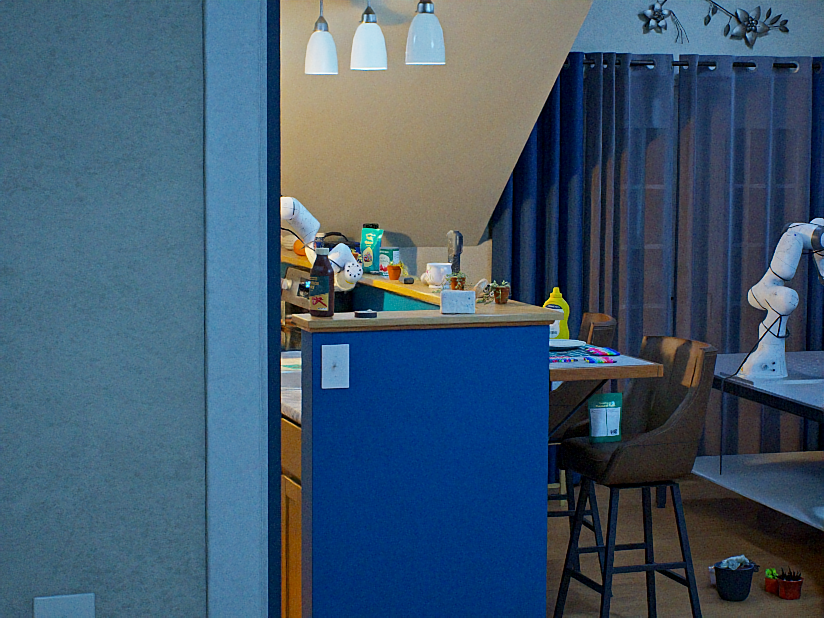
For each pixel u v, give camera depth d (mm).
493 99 8001
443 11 7445
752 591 7045
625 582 7174
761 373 7715
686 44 9222
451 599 5618
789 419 9469
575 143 8877
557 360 5825
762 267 9298
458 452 5580
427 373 5522
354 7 7313
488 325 5563
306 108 7784
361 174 8260
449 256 7073
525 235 8849
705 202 9232
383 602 5545
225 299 2083
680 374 6261
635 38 9126
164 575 2107
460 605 5630
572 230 8925
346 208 8457
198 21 2059
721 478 8112
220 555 2110
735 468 8352
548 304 6323
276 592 2266
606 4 9057
